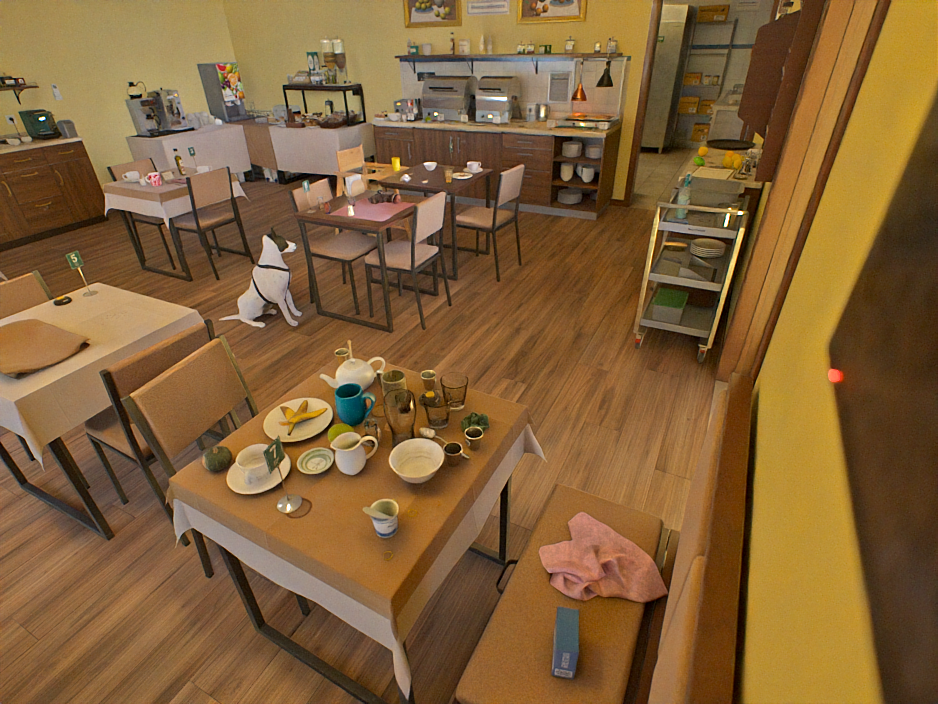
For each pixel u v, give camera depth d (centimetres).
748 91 291.7
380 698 153.0
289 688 159.0
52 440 175.8
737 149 392.9
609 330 342.6
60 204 533.4
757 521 83.8
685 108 796.0
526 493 223.6
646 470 233.4
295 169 679.3
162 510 220.7
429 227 328.8
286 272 343.2
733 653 67.9
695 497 114.3
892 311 25.5
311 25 649.3
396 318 364.8
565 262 444.8
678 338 331.5
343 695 156.9
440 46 587.0
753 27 738.1
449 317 364.1
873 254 31.0
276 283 339.2
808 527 56.7
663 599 137.1
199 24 673.4
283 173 697.6
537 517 212.4
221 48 708.0
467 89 555.3
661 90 767.8
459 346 330.0
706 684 64.8
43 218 523.0
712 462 103.2
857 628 38.8
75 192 543.7
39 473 241.7
